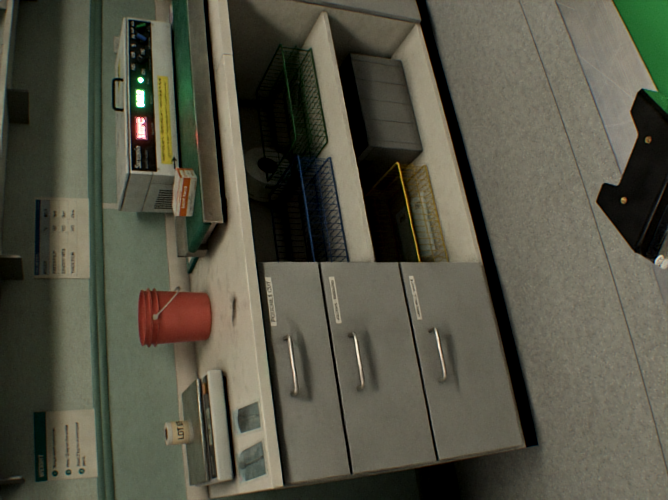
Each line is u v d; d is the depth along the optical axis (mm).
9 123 2174
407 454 1581
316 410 1534
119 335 2048
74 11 2458
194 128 1810
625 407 1552
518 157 1942
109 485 1854
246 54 2293
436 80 2279
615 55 550
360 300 1702
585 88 1685
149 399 2007
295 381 1504
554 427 1783
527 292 1902
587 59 582
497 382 1773
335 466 1497
